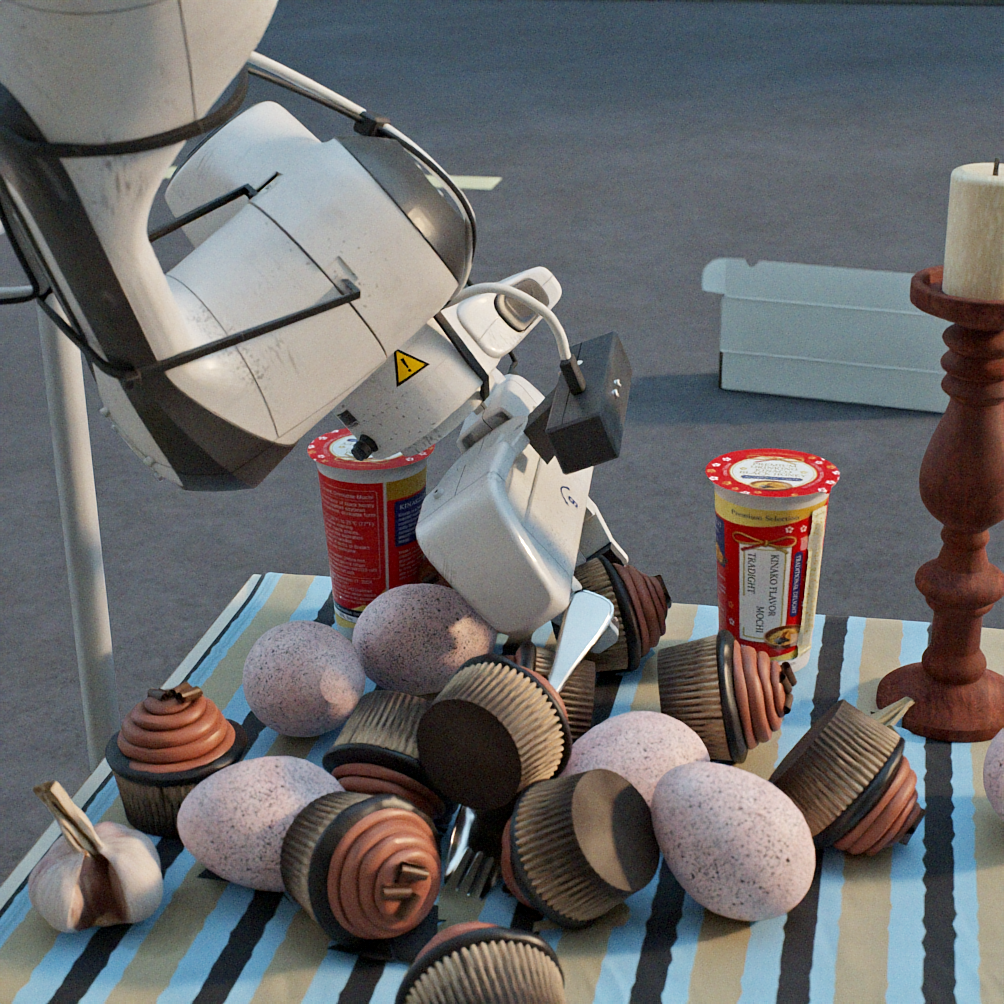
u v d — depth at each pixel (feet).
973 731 3.067
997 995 2.459
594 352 3.231
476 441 3.324
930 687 3.130
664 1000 2.459
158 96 2.152
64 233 2.279
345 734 2.782
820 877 2.719
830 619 3.488
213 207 2.771
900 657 3.361
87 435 3.485
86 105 2.140
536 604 2.948
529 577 2.932
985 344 2.878
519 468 3.169
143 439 2.691
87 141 2.178
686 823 2.536
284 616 3.554
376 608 3.179
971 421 2.942
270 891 2.705
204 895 2.698
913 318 9.856
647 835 2.603
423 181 2.742
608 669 3.279
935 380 9.927
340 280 2.673
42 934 2.615
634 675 3.305
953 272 2.865
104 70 2.099
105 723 3.697
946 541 3.049
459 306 3.090
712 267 10.218
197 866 2.767
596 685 3.278
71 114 2.152
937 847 2.788
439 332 3.036
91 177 2.221
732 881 2.522
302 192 2.697
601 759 2.720
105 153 2.190
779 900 2.545
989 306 2.796
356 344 2.719
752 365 10.278
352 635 3.447
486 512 2.922
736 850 2.515
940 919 2.619
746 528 3.185
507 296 3.143
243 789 2.613
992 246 2.814
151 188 2.286
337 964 2.541
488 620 2.972
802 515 3.167
